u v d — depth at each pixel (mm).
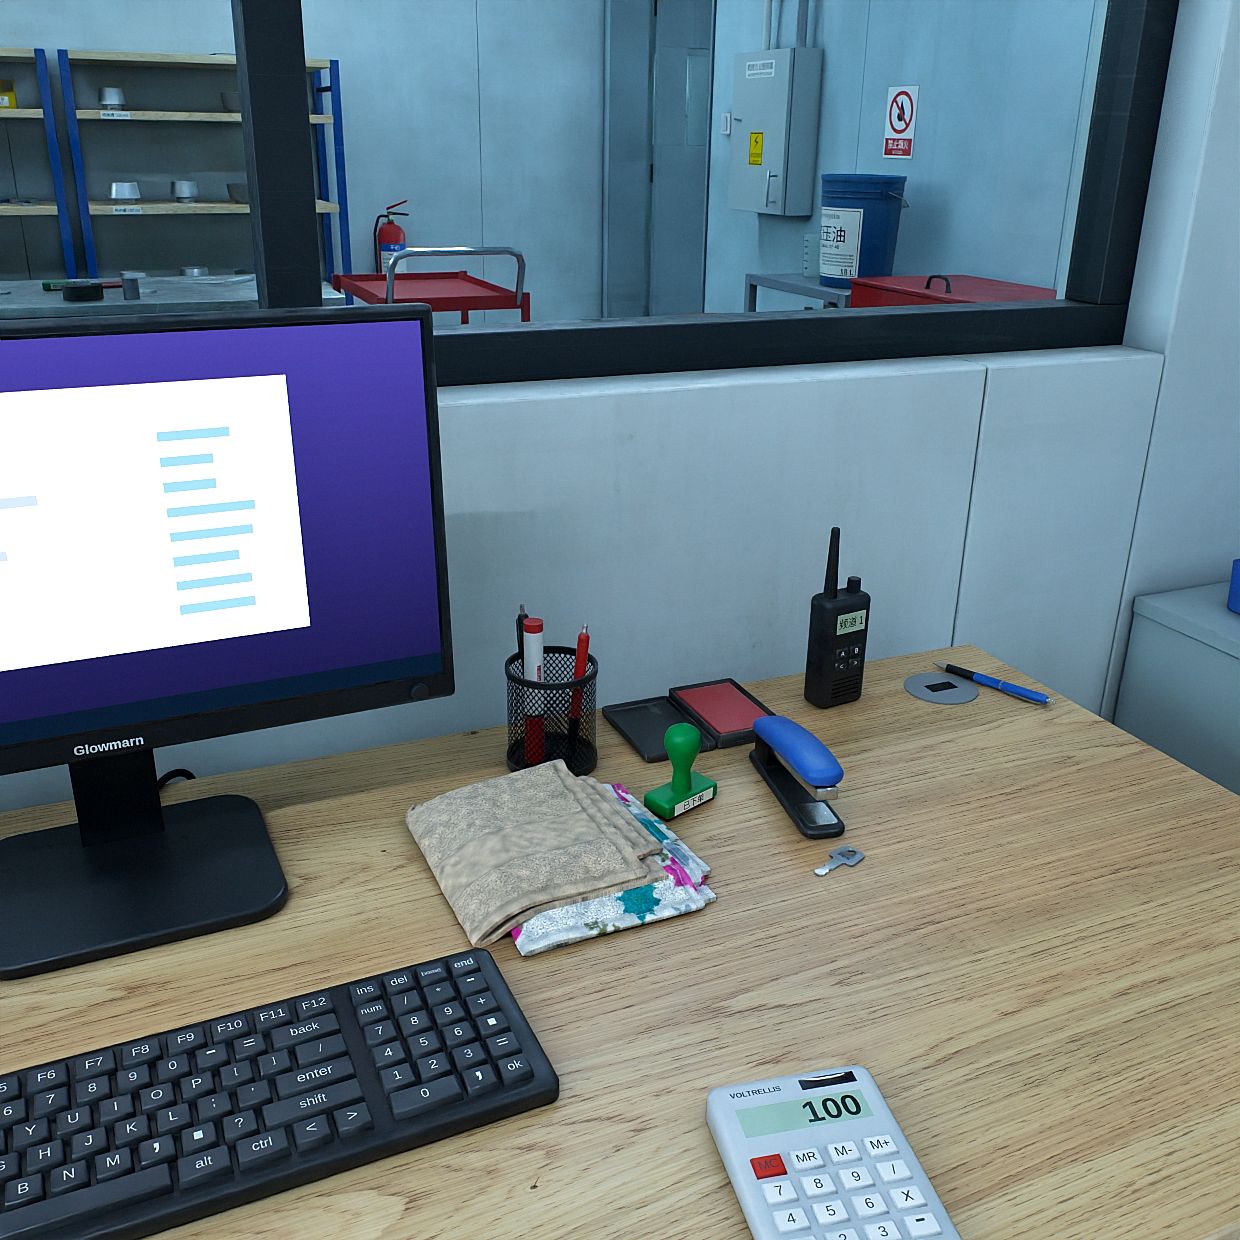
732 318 1280
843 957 834
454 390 1147
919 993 800
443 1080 691
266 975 806
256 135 1020
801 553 1315
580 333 1199
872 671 1287
